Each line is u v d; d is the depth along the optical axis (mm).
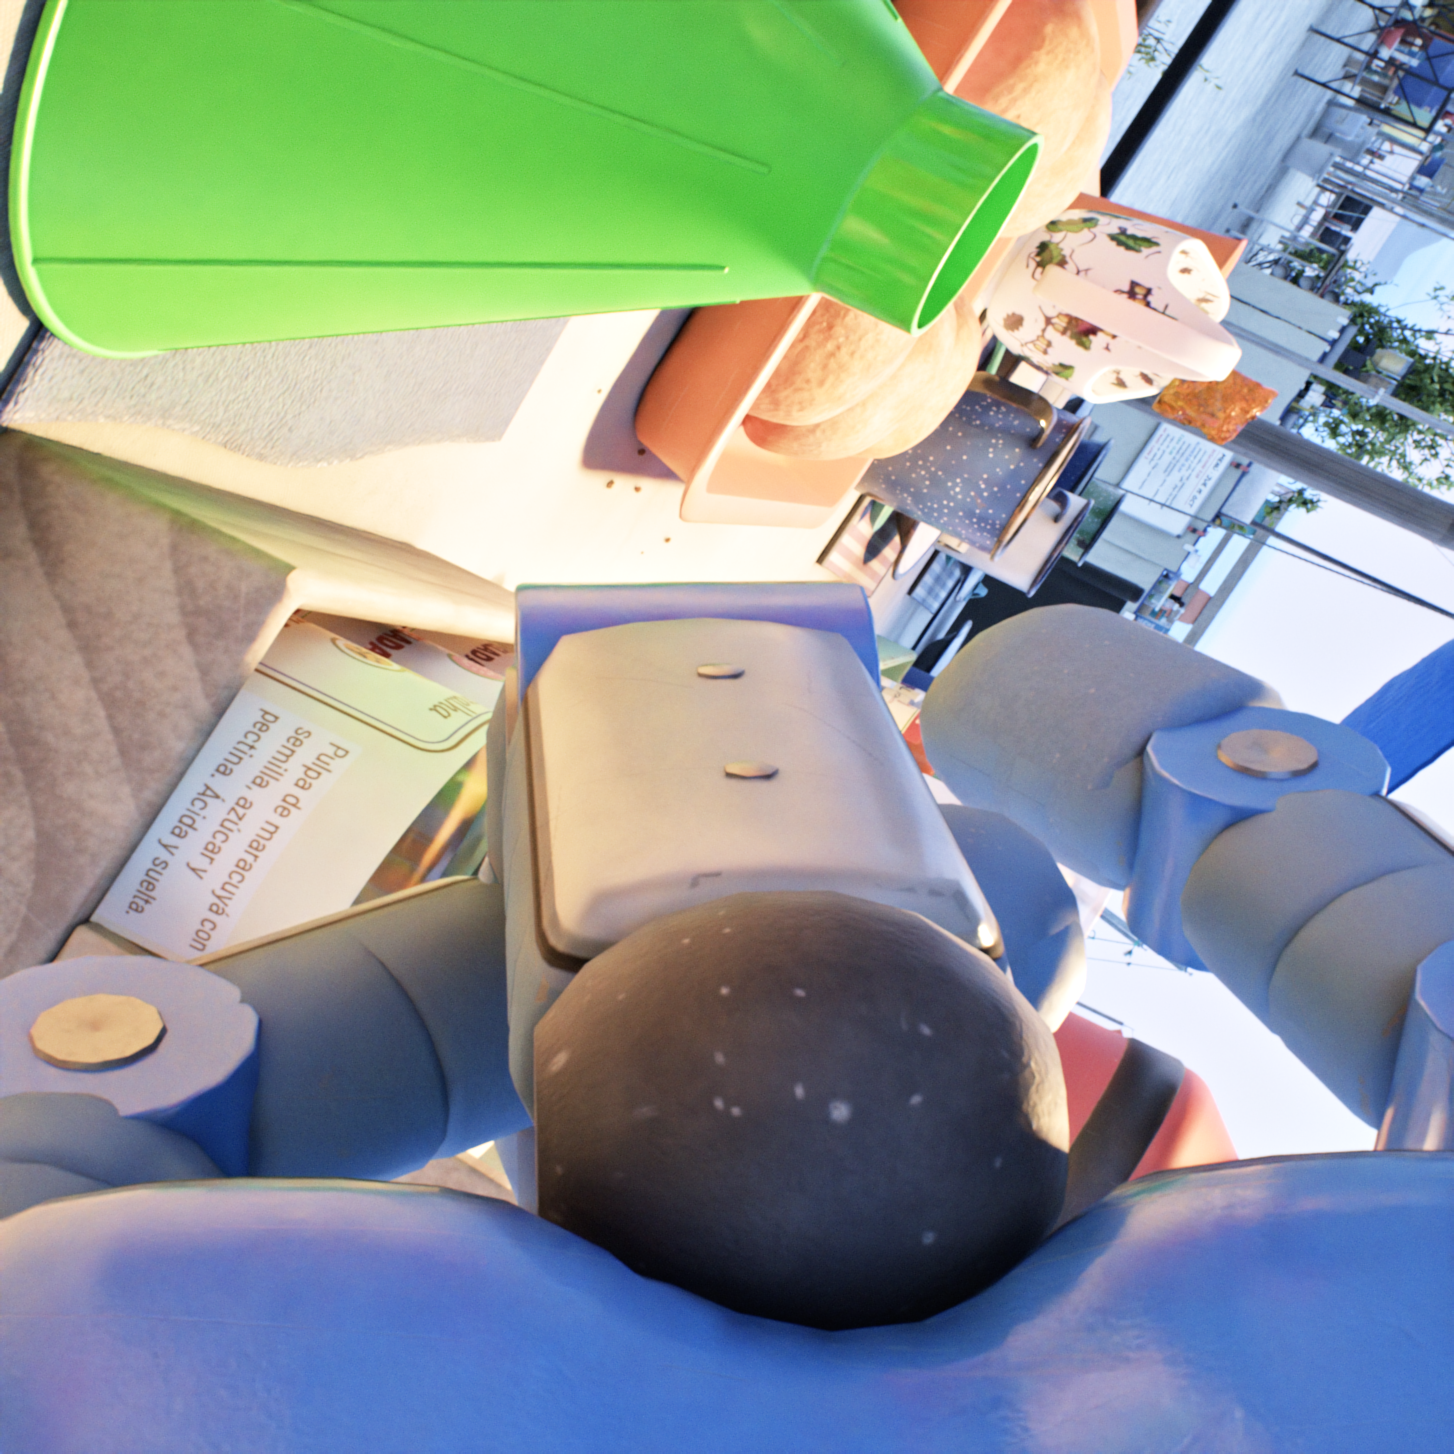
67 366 397
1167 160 10460
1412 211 25636
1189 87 9516
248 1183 89
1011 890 173
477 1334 83
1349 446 19624
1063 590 3259
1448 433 12673
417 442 588
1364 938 171
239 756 404
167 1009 157
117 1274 84
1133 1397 83
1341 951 171
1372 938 170
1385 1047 167
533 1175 174
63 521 389
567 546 811
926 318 391
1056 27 800
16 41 330
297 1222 86
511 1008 111
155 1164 146
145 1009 156
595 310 390
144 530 388
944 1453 83
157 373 430
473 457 650
